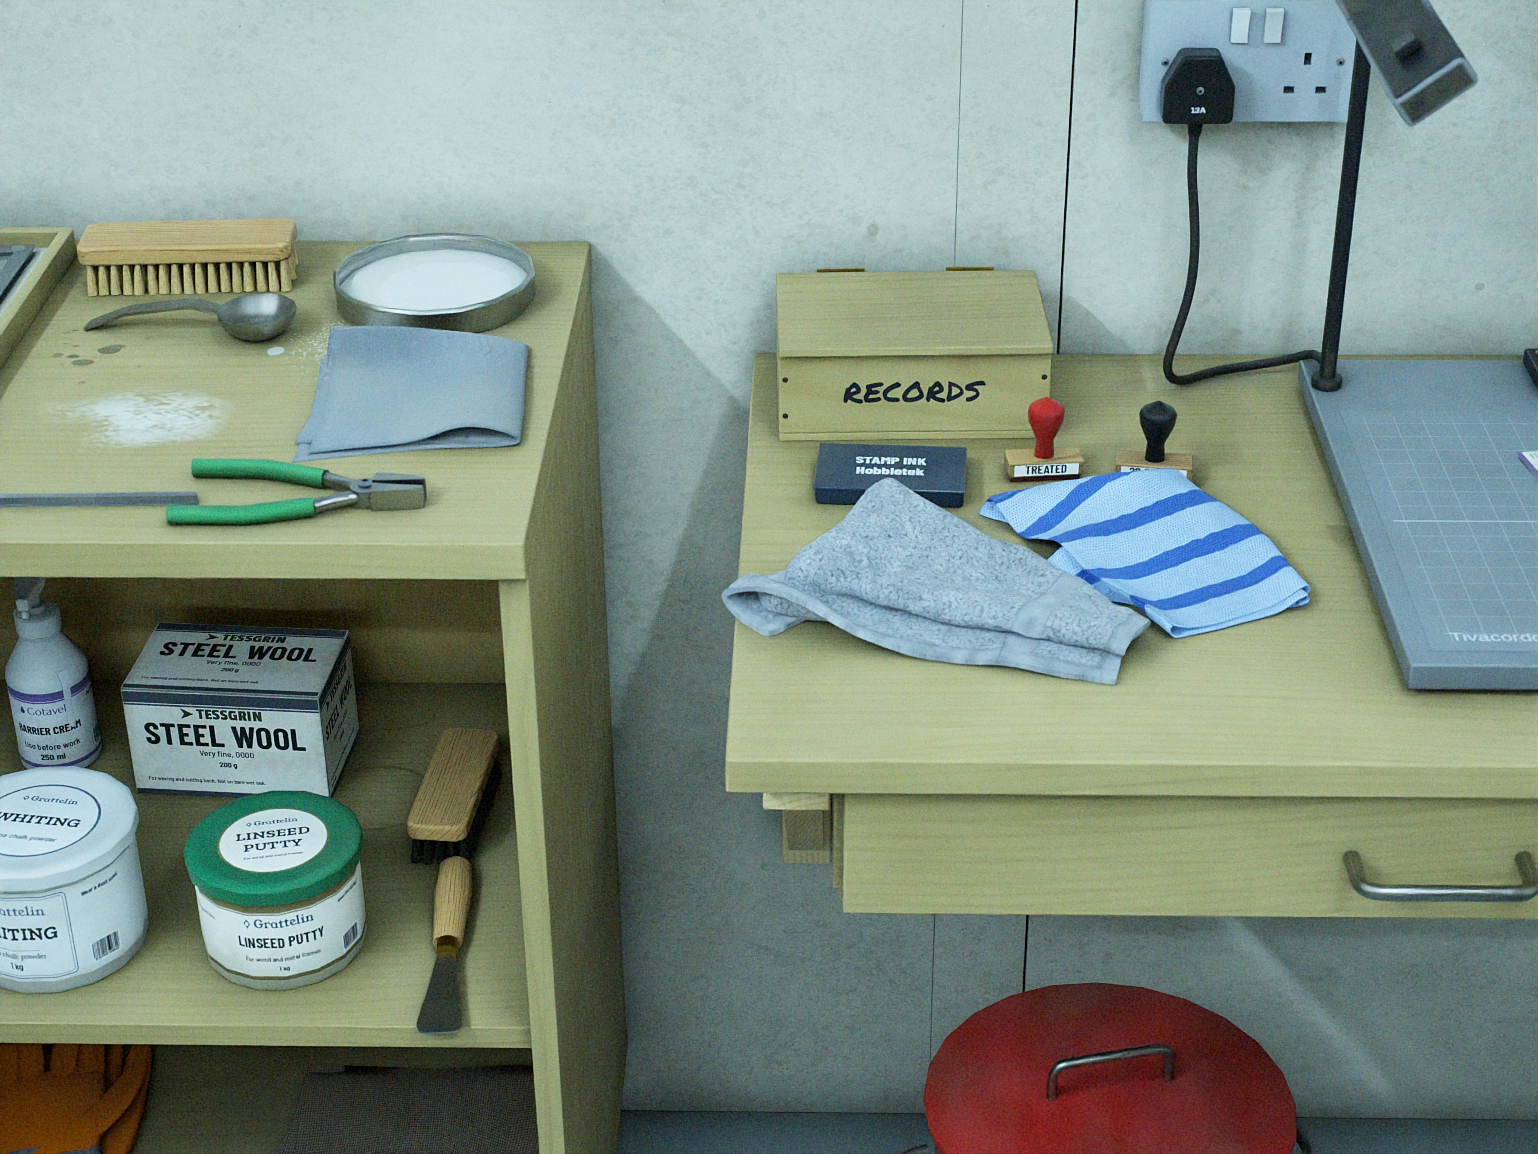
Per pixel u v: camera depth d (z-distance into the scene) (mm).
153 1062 2222
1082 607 1553
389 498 1517
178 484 1553
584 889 1862
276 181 1866
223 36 1812
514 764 1577
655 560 2020
